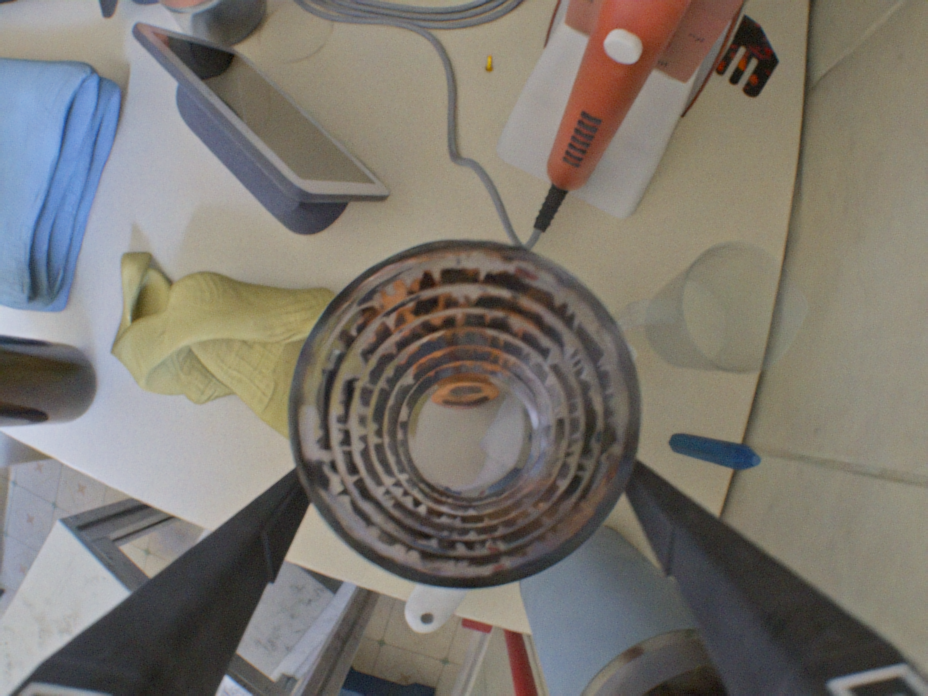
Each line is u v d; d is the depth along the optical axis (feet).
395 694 3.829
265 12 1.349
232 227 1.307
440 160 1.319
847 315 1.006
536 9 1.350
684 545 0.343
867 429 0.850
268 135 1.001
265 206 1.154
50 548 1.687
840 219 1.104
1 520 4.174
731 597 0.271
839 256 1.082
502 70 1.336
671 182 1.319
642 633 0.626
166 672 0.216
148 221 1.308
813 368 1.091
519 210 1.311
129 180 1.315
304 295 1.174
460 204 1.312
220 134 1.127
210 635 0.265
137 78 1.336
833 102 1.209
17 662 1.653
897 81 0.930
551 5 1.351
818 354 1.085
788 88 1.342
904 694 0.171
